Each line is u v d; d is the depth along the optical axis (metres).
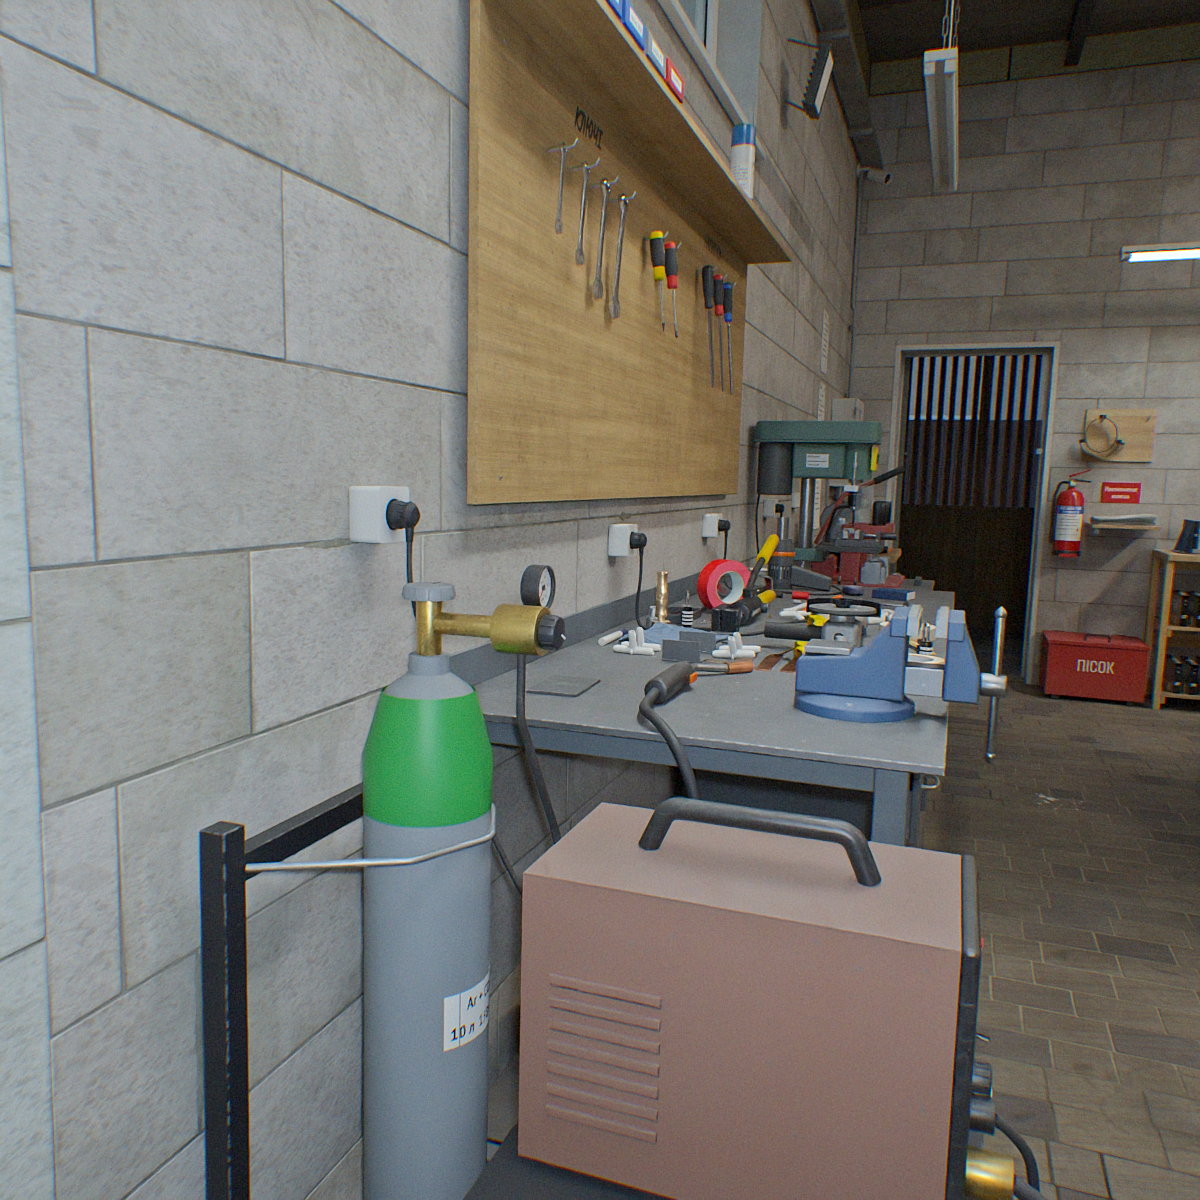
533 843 1.816
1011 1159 0.868
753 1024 0.868
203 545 0.967
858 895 0.899
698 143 1.943
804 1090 0.859
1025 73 5.689
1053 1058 2.110
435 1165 1.071
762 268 3.405
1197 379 5.568
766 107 3.285
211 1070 0.972
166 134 0.892
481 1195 0.930
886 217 6.026
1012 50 5.699
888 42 5.666
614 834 1.034
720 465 2.858
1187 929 2.744
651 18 2.123
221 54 0.949
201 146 0.932
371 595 1.252
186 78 0.910
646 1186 0.923
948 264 5.937
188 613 0.955
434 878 1.029
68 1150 0.869
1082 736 4.816
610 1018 0.912
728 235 2.666
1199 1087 2.024
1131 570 5.787
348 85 1.139
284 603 1.089
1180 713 5.375
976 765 4.270
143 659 0.906
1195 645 5.702
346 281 1.160
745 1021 0.871
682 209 2.313
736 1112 0.883
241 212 0.987
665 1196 0.934
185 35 0.906
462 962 1.056
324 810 1.091
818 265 4.608
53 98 0.784
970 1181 0.860
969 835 3.415
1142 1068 2.082
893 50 5.768
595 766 2.111
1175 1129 1.890
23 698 0.791
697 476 2.616
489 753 1.069
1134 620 5.810
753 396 3.418
